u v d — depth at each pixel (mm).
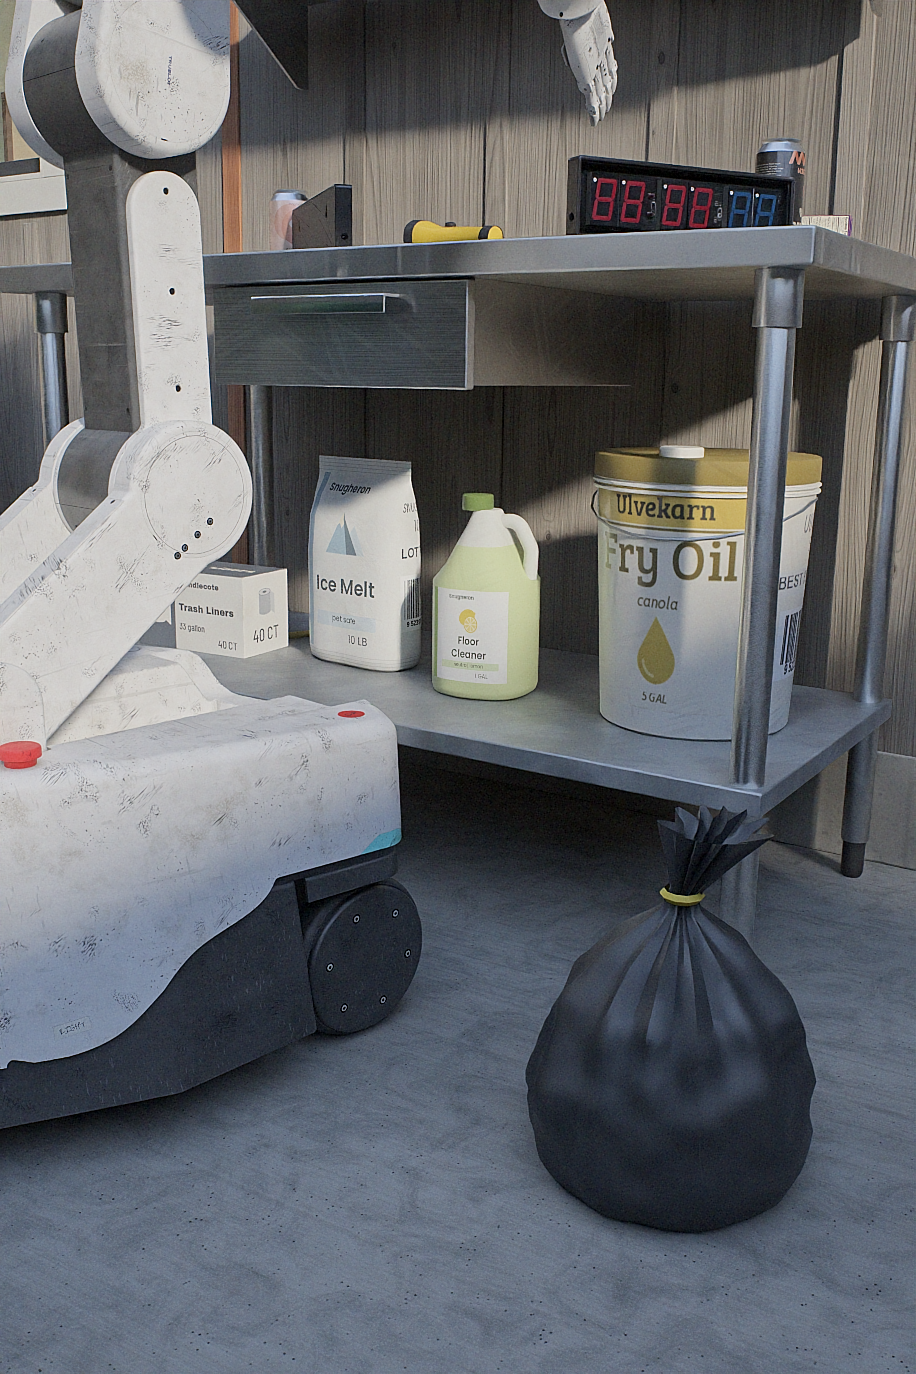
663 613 1650
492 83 2144
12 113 1335
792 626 1694
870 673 1883
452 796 2319
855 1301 1056
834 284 1574
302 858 1335
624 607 1690
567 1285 1074
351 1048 1450
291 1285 1068
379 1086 1374
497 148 2162
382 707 1829
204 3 1269
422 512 2395
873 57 1811
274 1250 1111
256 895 1302
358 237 2351
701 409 2059
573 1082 1156
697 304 2029
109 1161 1233
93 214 1326
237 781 1285
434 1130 1295
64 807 1196
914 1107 1344
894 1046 1468
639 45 2000
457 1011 1539
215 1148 1258
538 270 1477
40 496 1413
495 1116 1321
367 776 1377
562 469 2217
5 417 2999
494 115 2153
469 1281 1077
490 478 2293
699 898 1172
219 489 1384
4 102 4969
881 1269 1095
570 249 1449
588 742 1671
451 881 1932
